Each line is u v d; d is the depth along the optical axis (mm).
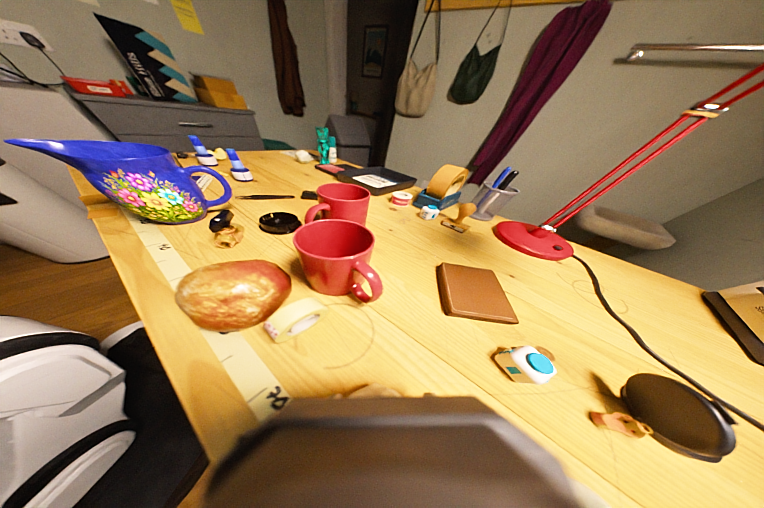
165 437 443
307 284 230
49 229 792
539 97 813
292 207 378
